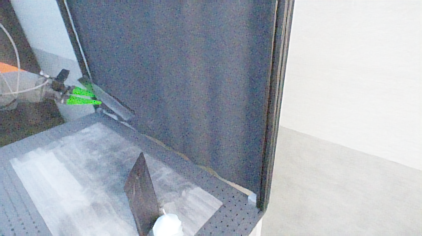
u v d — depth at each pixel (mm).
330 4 515
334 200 731
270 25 447
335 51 549
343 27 518
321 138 669
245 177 774
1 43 2081
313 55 585
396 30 462
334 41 541
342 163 660
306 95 642
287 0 414
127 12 818
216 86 675
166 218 528
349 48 528
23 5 1869
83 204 764
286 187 842
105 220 705
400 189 587
